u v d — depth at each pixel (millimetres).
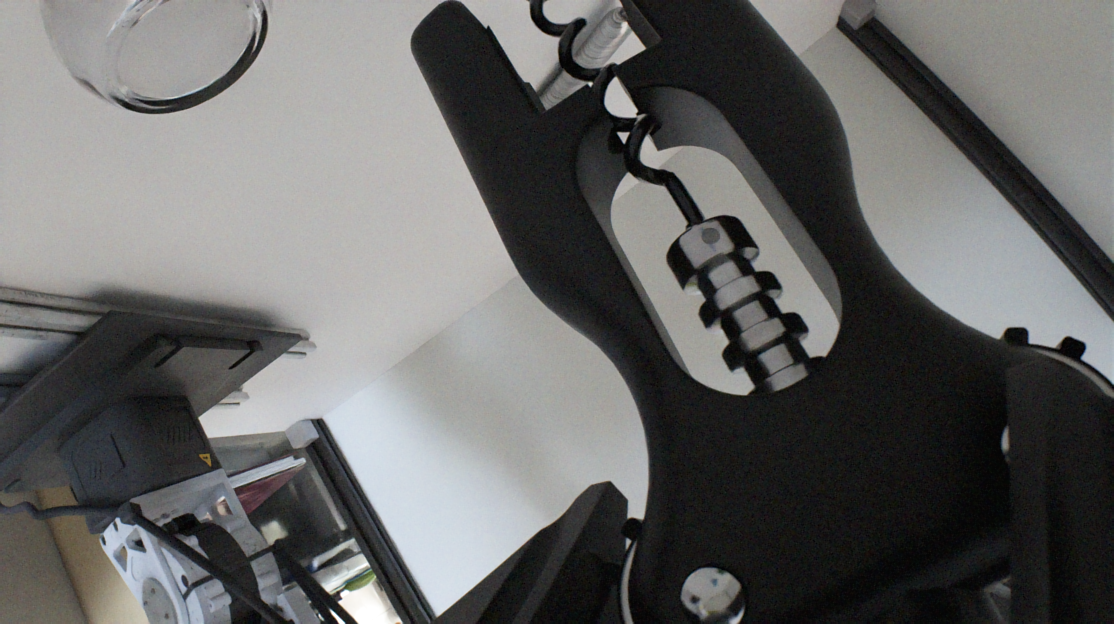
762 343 98
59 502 2061
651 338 103
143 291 494
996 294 692
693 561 89
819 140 101
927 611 73
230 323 597
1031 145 646
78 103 330
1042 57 548
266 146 433
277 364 745
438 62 147
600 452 847
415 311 837
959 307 707
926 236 737
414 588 896
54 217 385
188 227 460
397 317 821
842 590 78
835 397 86
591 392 867
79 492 519
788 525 84
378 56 419
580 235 115
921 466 78
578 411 869
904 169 760
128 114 353
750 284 103
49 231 392
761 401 91
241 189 456
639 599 93
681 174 873
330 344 778
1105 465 56
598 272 111
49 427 515
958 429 77
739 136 107
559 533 114
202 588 454
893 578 75
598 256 112
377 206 572
